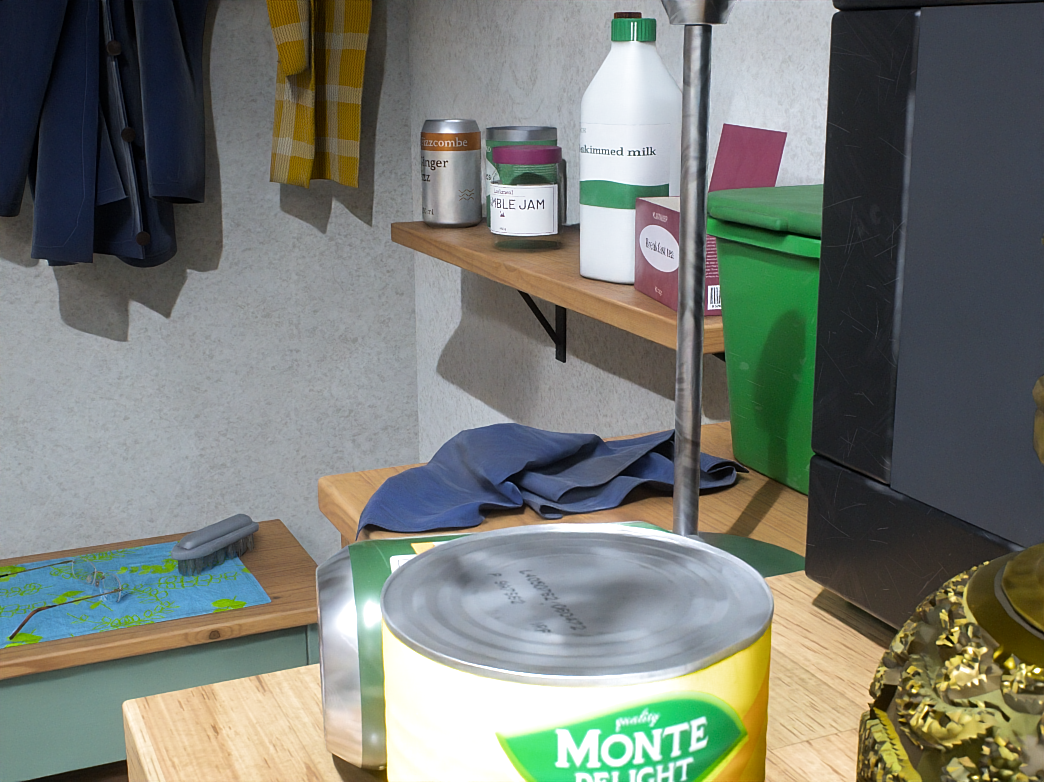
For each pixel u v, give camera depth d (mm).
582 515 758
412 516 753
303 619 1632
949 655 250
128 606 1638
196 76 1737
